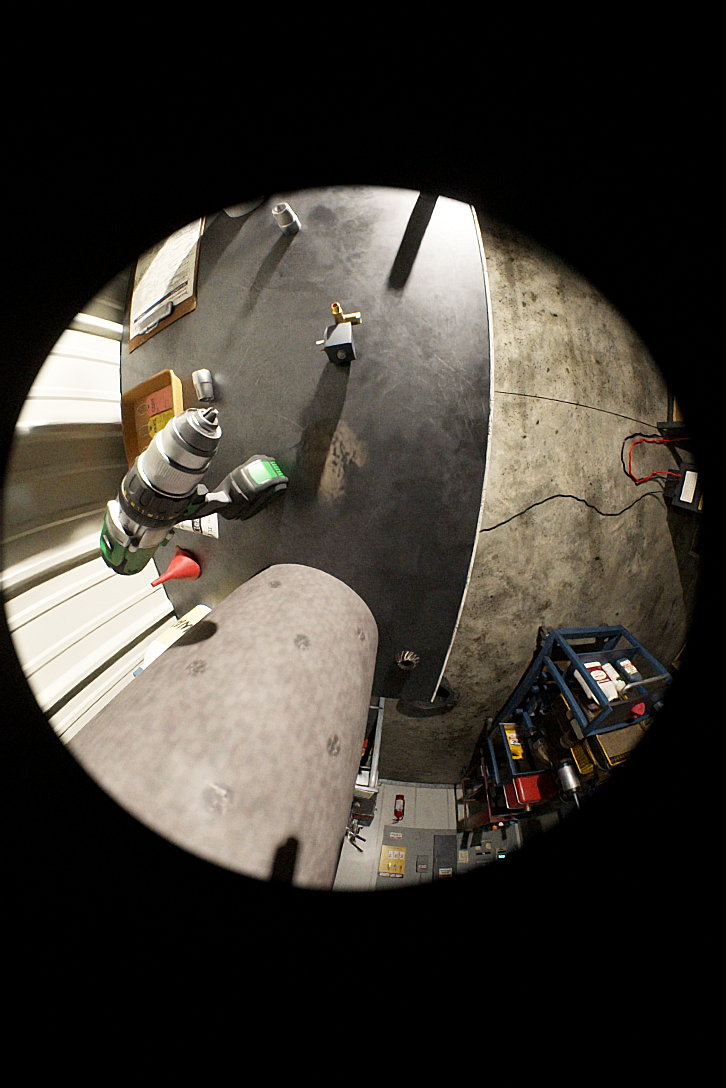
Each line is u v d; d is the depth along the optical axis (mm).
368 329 232
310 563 374
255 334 256
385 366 246
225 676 166
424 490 293
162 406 317
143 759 84
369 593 371
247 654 193
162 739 102
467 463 269
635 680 715
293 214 151
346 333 211
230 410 306
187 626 415
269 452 319
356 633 305
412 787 2819
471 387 234
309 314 235
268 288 225
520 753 1336
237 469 268
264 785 107
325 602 308
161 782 77
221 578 438
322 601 307
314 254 196
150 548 168
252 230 182
